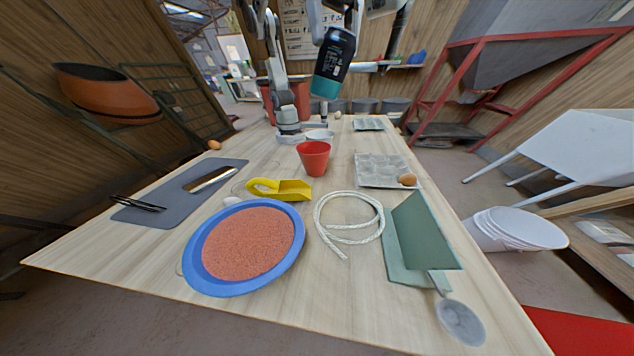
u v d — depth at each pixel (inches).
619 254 27.63
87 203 53.73
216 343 25.79
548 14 36.50
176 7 247.80
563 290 29.84
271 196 12.51
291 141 23.46
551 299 28.80
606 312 27.07
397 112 72.28
